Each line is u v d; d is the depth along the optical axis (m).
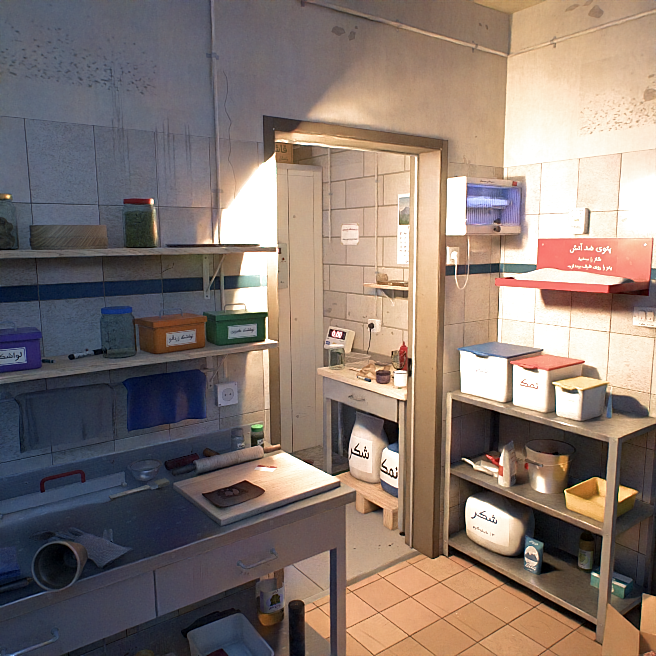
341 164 4.172
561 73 2.772
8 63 1.718
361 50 2.457
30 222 1.801
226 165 2.160
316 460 4.235
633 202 2.562
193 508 1.778
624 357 2.660
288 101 2.281
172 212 2.061
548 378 2.610
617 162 2.601
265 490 1.850
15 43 1.722
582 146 2.724
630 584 2.633
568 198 2.805
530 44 2.888
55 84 1.797
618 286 2.384
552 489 2.730
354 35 2.427
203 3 2.038
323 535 1.858
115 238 1.957
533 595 2.794
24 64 1.742
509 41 2.981
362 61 2.466
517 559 2.923
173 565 1.560
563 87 2.771
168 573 1.554
